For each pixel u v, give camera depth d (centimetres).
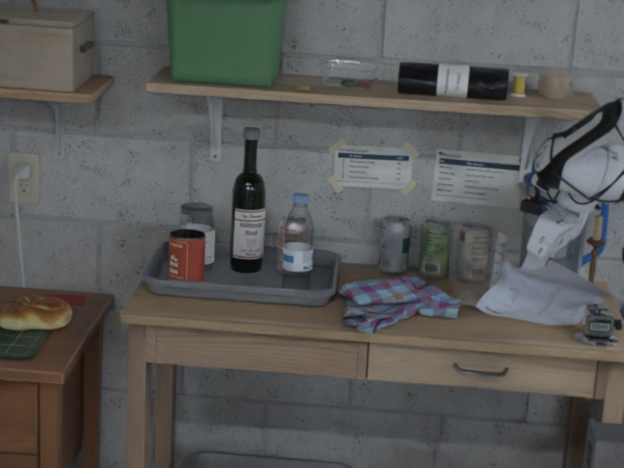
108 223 316.9
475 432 323.7
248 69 283.3
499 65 298.8
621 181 257.4
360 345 274.1
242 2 278.4
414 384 321.5
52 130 311.6
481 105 279.0
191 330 276.2
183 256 285.7
